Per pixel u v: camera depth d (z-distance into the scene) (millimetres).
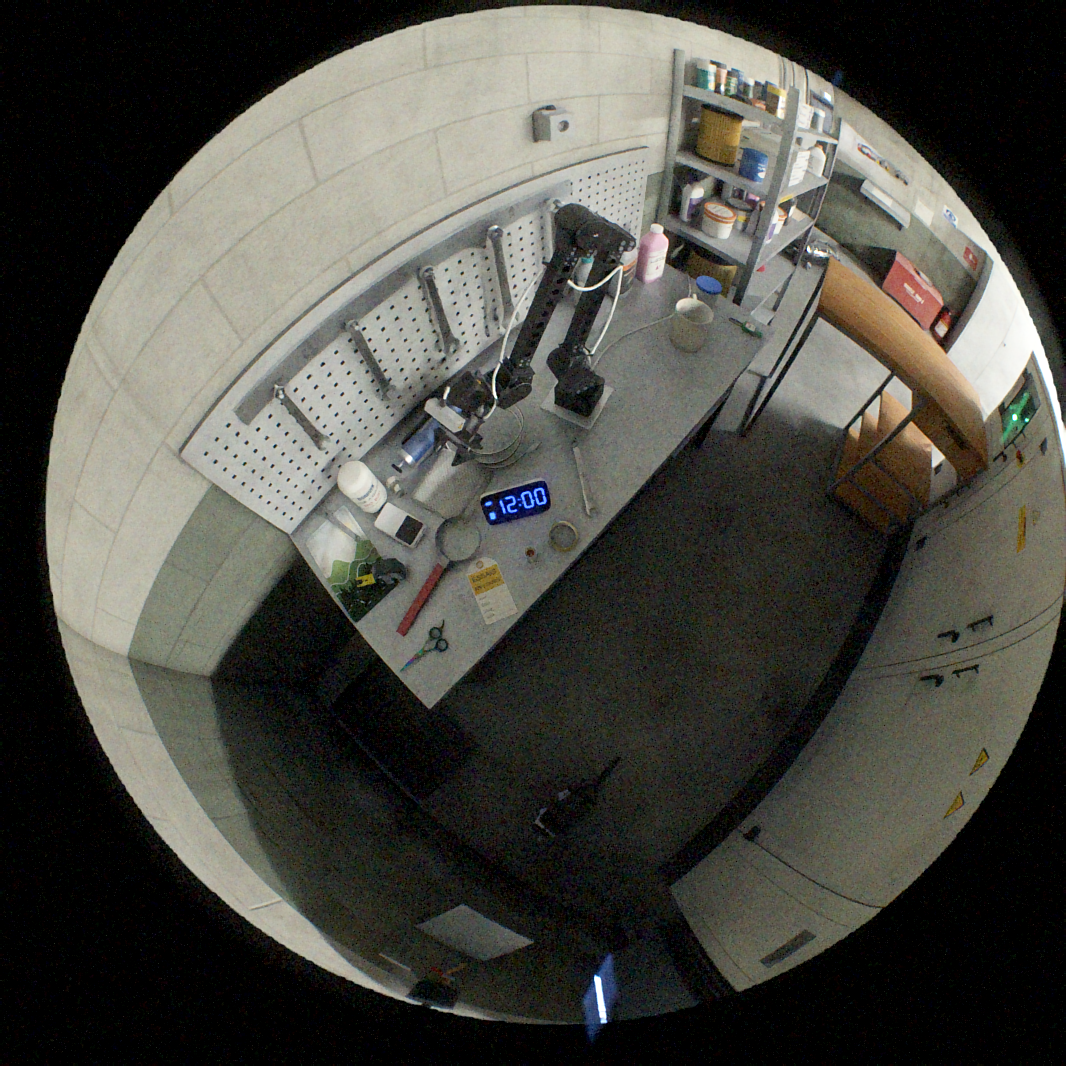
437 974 375
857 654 1470
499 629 934
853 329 1106
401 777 1494
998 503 811
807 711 1533
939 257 1767
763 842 972
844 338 2353
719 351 1192
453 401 877
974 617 736
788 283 1990
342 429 934
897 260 2183
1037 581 370
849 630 1700
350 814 1026
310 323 652
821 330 2362
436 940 587
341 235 571
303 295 608
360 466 911
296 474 889
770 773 1380
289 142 284
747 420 2087
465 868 1190
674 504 1935
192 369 481
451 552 994
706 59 495
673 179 1161
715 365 1172
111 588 442
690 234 1281
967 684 589
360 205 545
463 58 314
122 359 287
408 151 505
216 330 481
